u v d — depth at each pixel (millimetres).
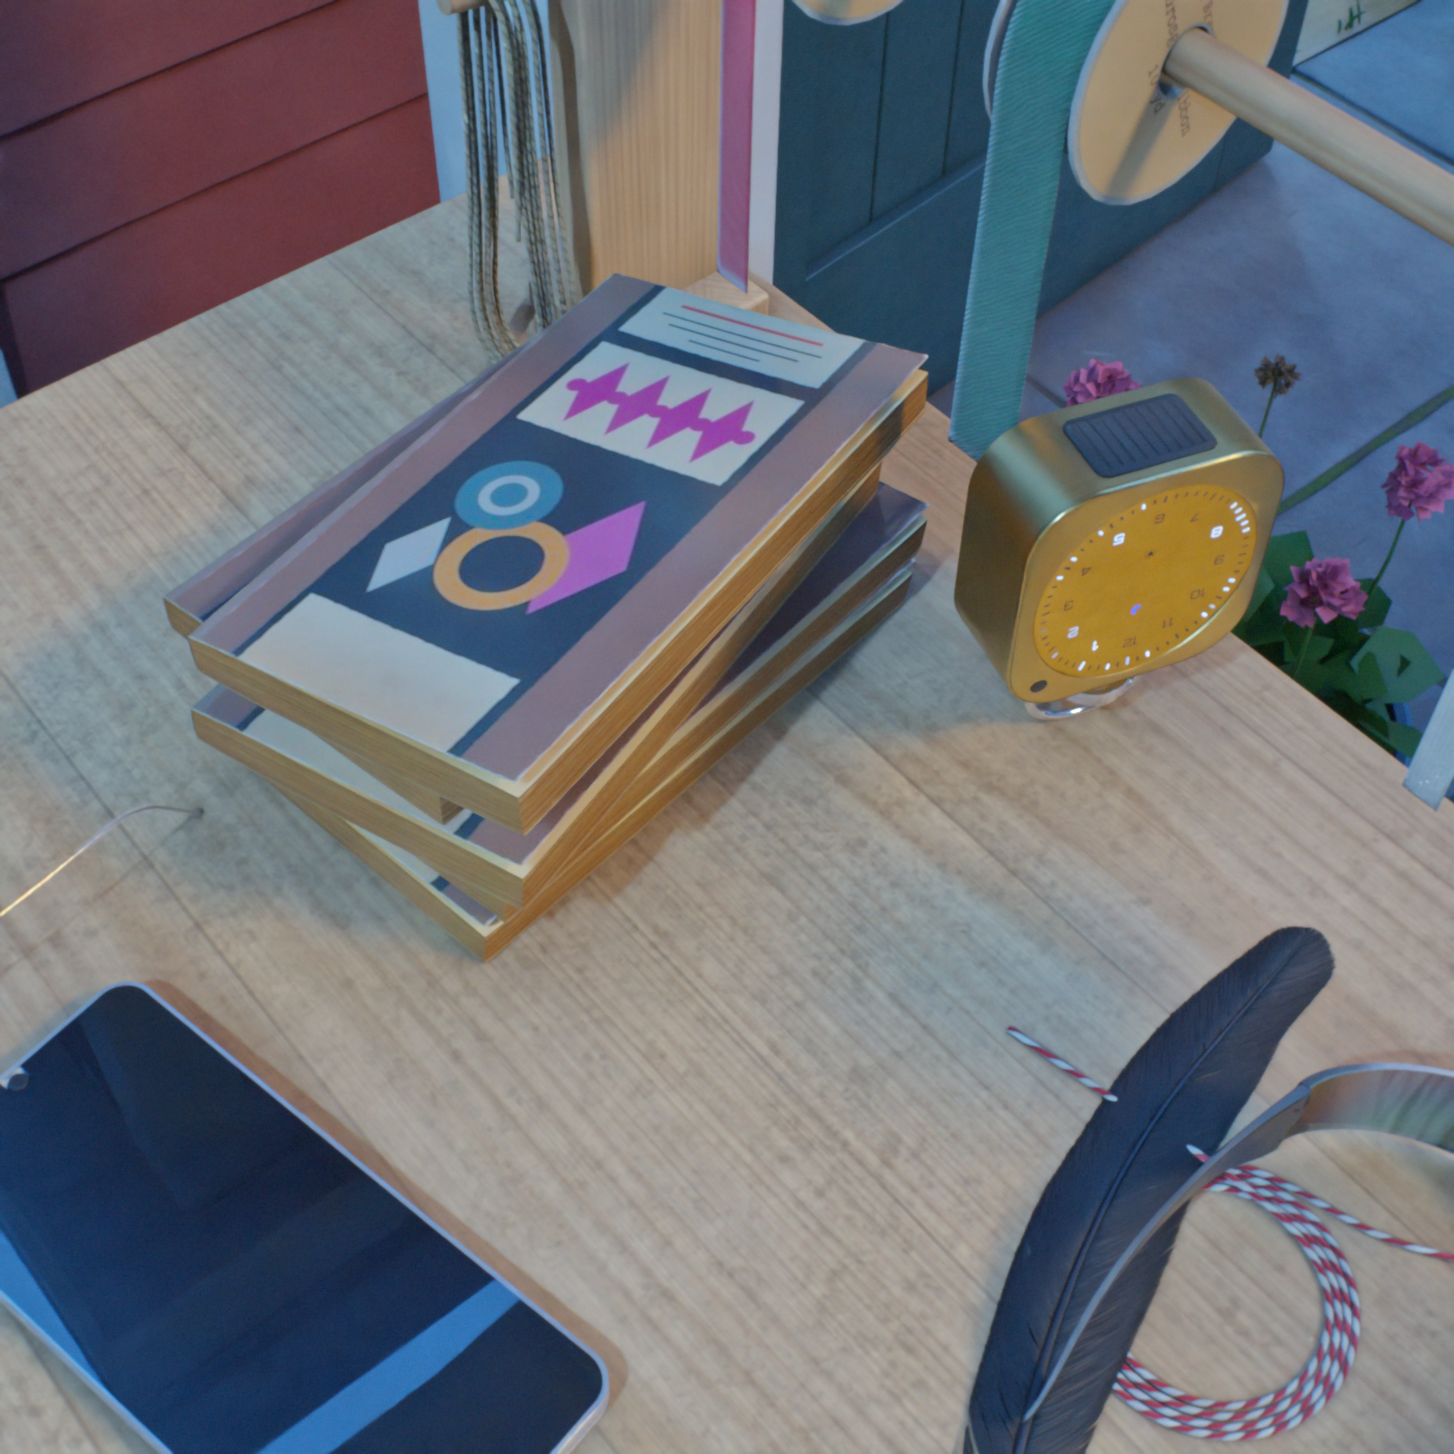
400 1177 480
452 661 468
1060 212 1828
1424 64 2245
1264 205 2063
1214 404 506
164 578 605
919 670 586
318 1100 493
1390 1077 464
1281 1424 442
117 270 1384
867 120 1532
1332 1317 458
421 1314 448
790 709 575
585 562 488
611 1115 491
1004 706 577
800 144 1463
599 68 589
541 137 585
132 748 563
